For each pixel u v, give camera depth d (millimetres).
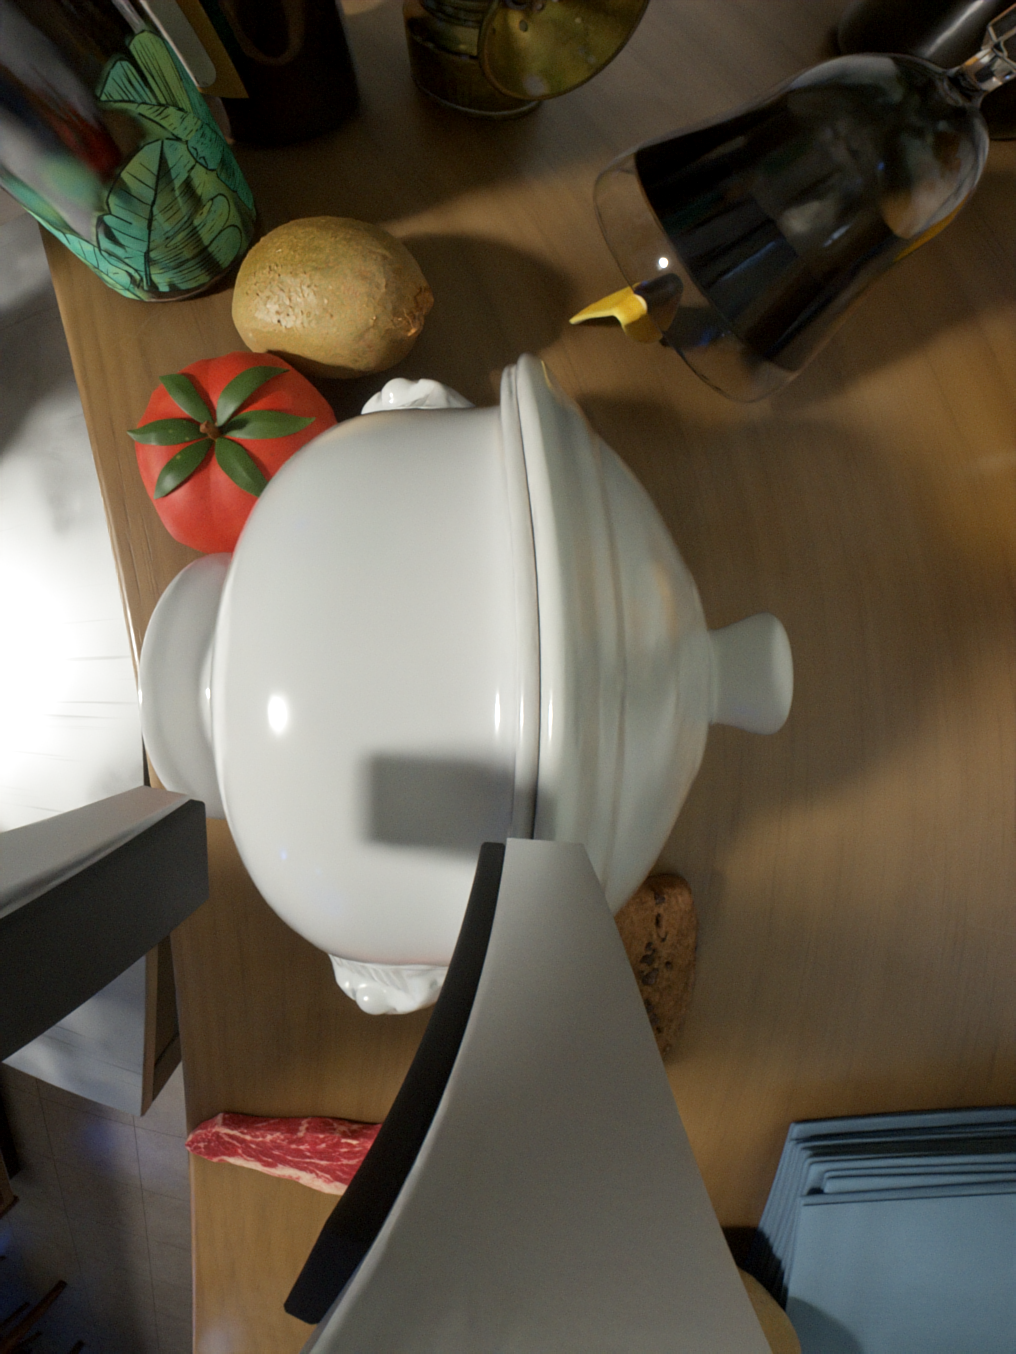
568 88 58
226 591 79
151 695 112
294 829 60
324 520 63
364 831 53
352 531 60
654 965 64
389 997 73
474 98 87
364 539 58
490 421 55
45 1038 314
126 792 54
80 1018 298
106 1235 1103
